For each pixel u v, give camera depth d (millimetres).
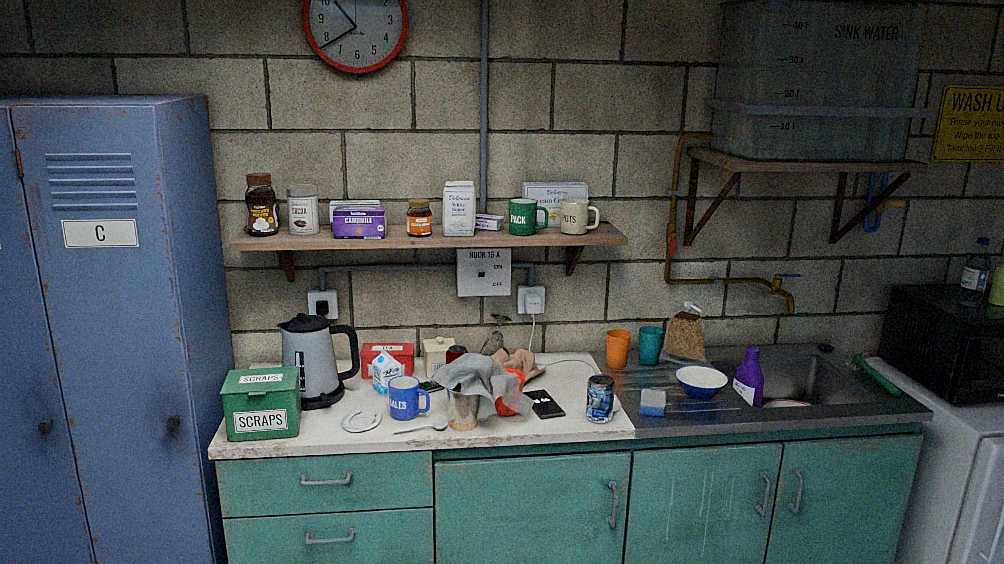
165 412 1696
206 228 1858
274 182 1979
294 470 1704
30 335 1598
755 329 2319
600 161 2081
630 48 1993
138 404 1681
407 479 1752
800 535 1969
